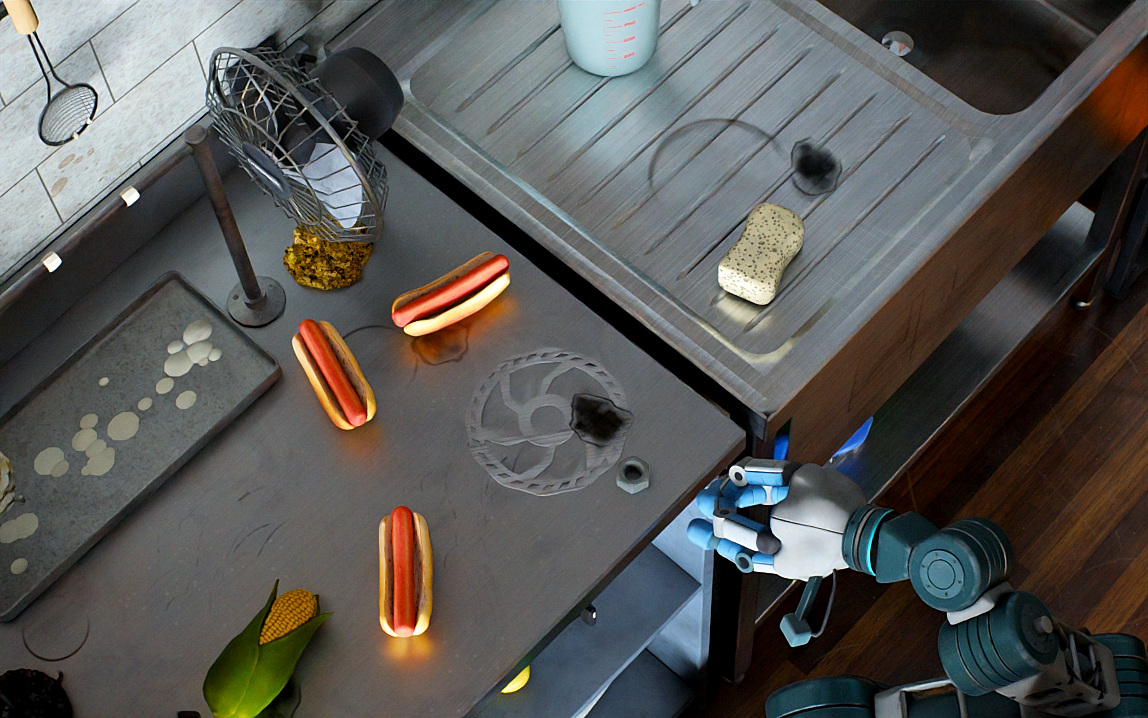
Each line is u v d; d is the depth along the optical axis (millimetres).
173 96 1904
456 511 1837
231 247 1849
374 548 1822
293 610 1739
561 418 1879
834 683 1817
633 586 2224
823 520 1671
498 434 1874
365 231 1984
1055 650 1601
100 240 1930
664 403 1882
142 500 1847
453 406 1890
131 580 1815
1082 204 3030
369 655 1770
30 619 1799
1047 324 2928
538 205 2011
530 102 2082
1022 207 2155
